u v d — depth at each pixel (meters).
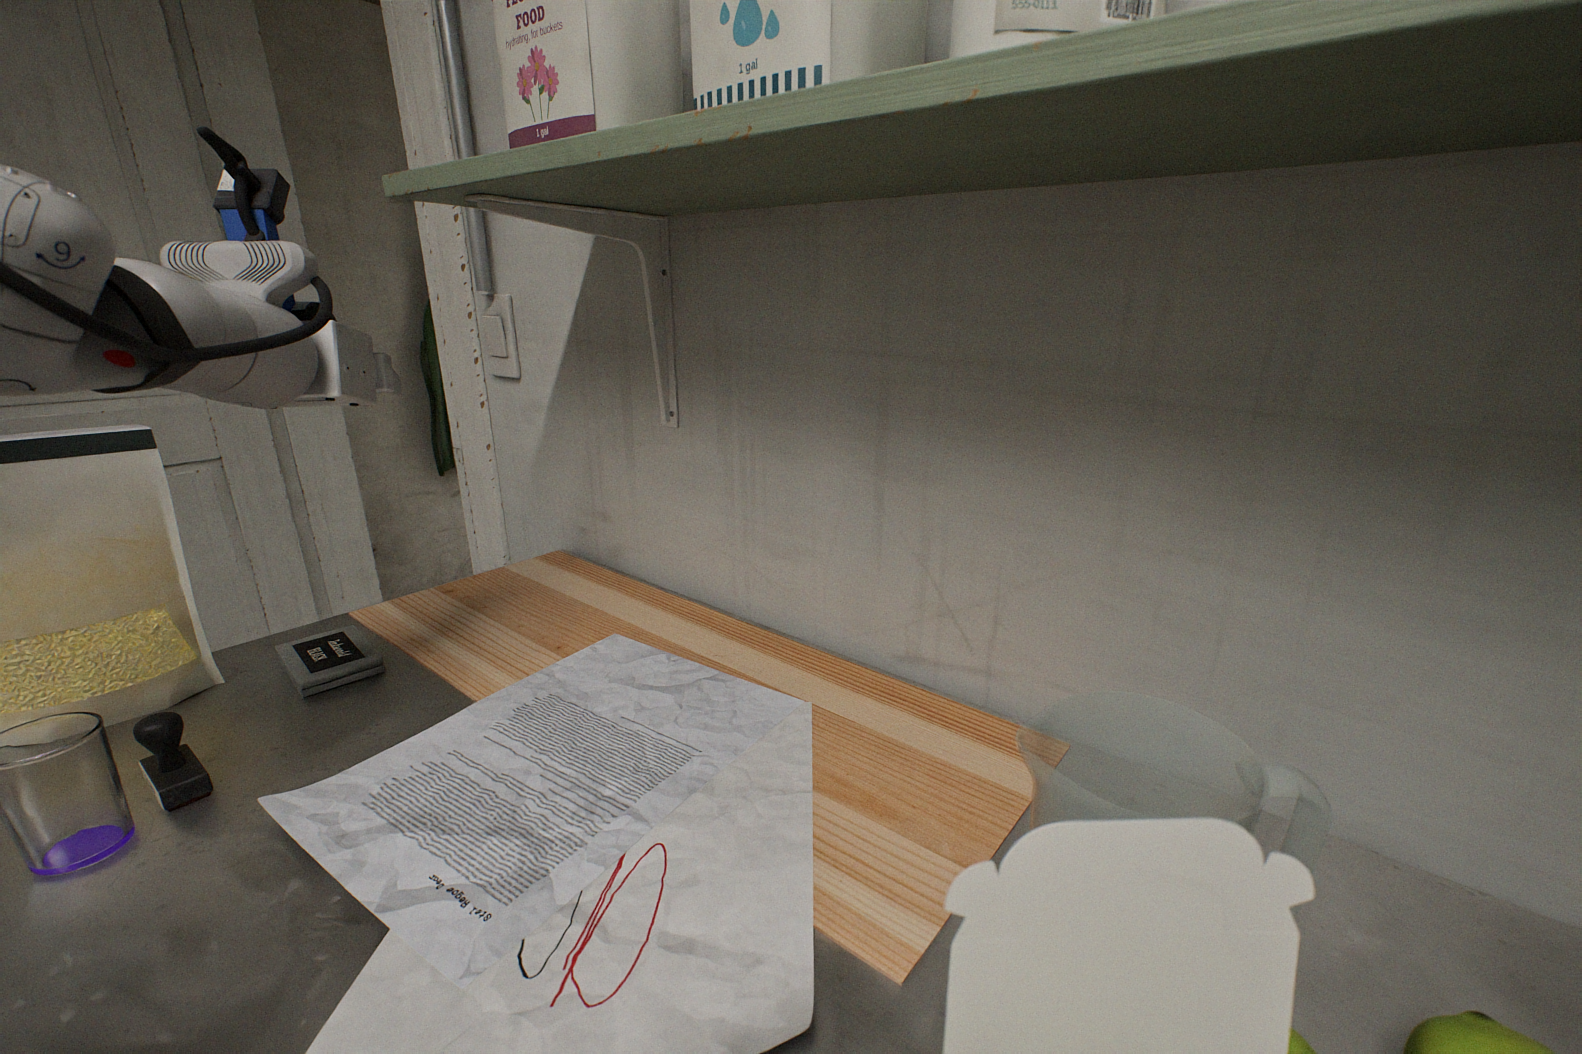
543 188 0.563
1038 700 0.626
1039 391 0.555
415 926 0.410
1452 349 0.401
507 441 1.076
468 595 0.859
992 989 0.242
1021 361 0.558
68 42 1.356
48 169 1.368
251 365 0.440
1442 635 0.437
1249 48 0.239
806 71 0.416
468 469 1.153
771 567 0.791
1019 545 0.600
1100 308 0.512
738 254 0.706
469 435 1.121
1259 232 0.442
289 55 2.002
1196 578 0.518
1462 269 0.391
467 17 0.874
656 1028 0.355
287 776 0.537
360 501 1.966
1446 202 0.388
